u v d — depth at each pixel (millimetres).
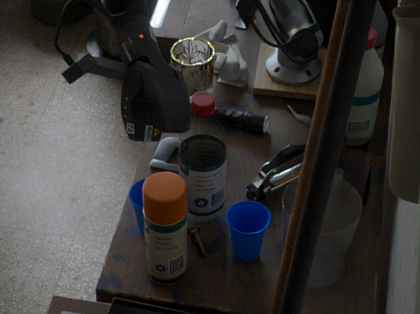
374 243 1583
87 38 3483
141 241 1579
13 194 2927
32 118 3173
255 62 1916
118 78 1631
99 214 2874
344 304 1494
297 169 1673
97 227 2837
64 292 2666
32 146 3078
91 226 2840
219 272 1535
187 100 1623
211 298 1498
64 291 2668
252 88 1859
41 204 2900
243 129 1775
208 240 1582
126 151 3068
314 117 994
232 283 1520
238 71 1861
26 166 3013
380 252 1813
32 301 2643
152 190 1397
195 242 1568
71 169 3007
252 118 1750
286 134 1767
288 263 1080
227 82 1869
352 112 1686
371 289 1515
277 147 1742
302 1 1808
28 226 2836
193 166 1512
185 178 1543
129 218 1615
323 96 976
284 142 1752
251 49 1945
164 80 1602
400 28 869
